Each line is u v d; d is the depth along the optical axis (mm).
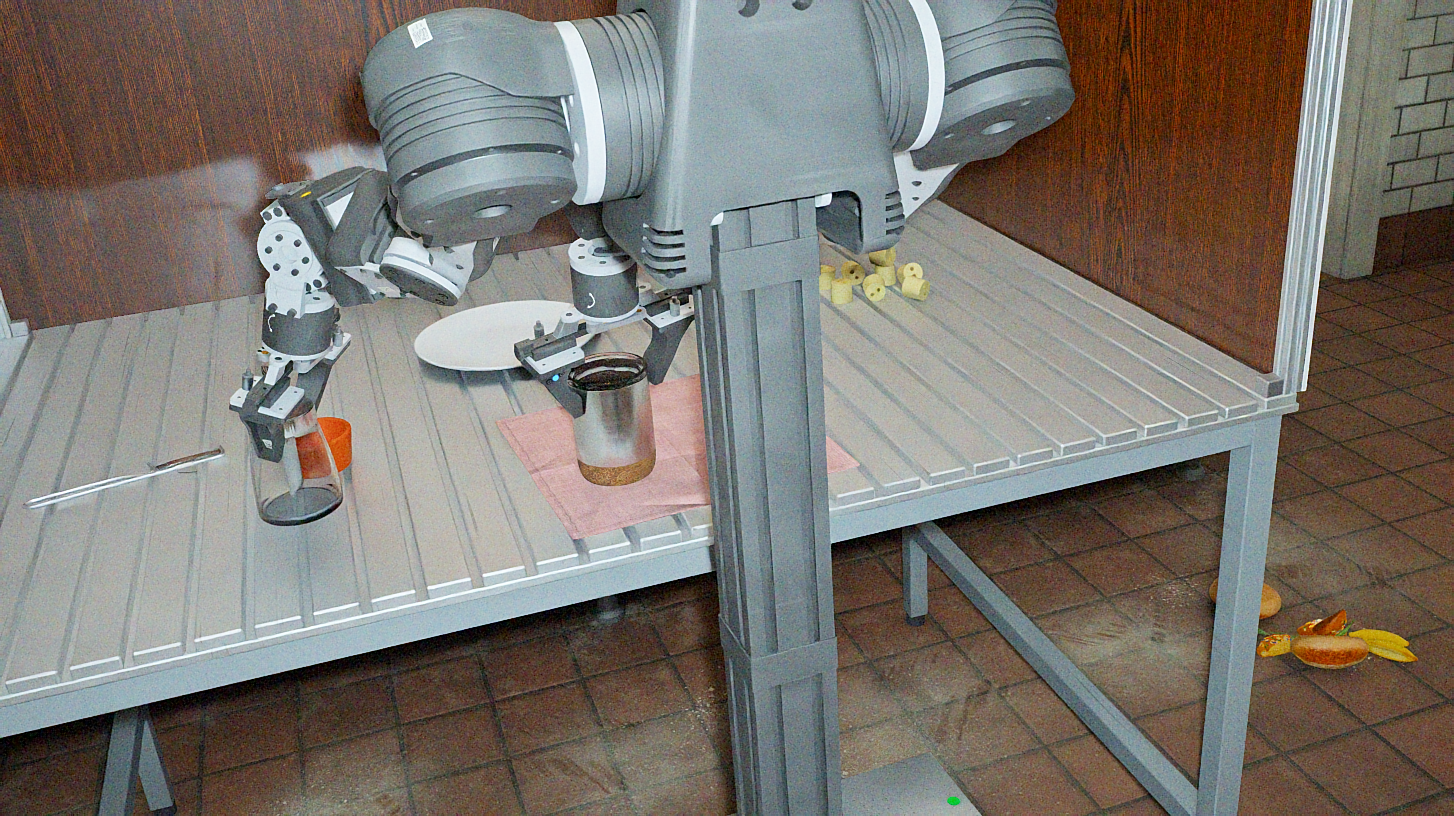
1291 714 2020
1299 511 2561
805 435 832
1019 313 1524
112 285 1713
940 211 1904
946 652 2224
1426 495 2583
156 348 1611
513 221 741
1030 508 2643
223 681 1050
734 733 956
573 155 713
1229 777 1478
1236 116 1296
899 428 1270
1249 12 1250
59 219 1664
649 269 729
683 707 2138
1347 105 3528
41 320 1702
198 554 1164
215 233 1729
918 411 1301
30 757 2136
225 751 2116
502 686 2223
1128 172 1488
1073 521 2585
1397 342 3259
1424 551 2404
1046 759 1965
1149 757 1635
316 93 1704
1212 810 1496
